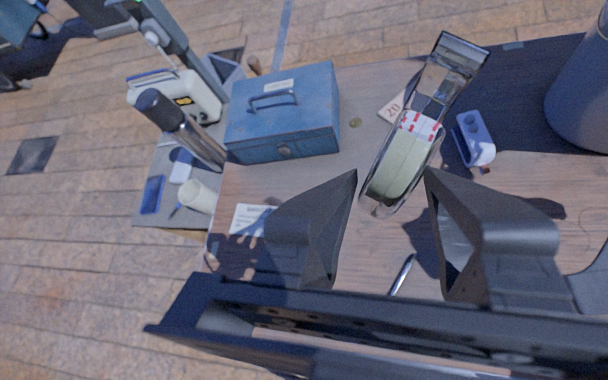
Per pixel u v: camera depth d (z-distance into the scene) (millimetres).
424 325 58
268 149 491
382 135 494
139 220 749
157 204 741
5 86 2548
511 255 64
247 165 556
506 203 73
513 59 475
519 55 474
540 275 60
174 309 76
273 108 467
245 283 81
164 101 492
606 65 298
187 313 74
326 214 94
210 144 624
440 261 106
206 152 626
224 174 564
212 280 81
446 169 441
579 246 358
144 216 749
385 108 506
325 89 450
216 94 1102
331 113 430
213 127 793
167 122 515
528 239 61
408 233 424
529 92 447
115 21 2290
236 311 98
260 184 531
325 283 105
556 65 450
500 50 488
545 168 401
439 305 64
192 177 749
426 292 389
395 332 67
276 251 82
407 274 404
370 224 445
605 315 328
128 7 748
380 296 68
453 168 439
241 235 504
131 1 730
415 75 519
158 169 797
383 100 519
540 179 398
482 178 421
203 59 1536
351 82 555
